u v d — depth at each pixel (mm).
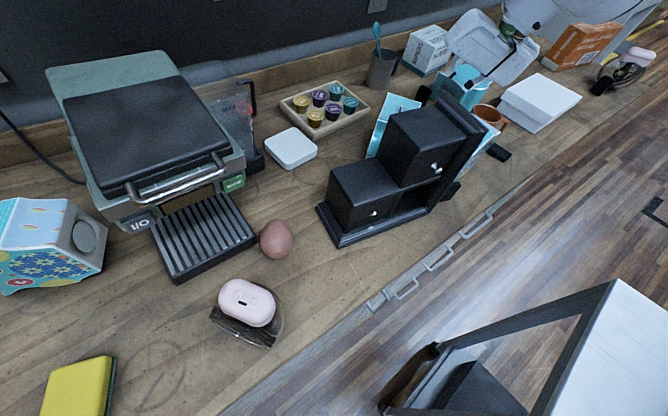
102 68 420
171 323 451
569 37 1006
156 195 289
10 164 576
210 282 493
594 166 2208
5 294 443
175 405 395
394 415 999
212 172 314
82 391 369
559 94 852
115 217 311
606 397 474
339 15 781
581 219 1887
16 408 380
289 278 513
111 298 462
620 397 477
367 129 770
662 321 562
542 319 757
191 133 335
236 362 431
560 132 862
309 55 817
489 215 796
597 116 931
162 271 494
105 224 532
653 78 3116
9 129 542
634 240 1835
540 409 476
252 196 604
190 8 569
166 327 447
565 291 1574
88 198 558
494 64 628
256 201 598
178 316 457
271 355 441
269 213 585
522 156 780
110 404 388
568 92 864
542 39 1226
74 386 371
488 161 753
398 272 544
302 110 751
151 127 333
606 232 1847
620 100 1001
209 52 648
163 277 489
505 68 636
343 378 1217
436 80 847
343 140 734
